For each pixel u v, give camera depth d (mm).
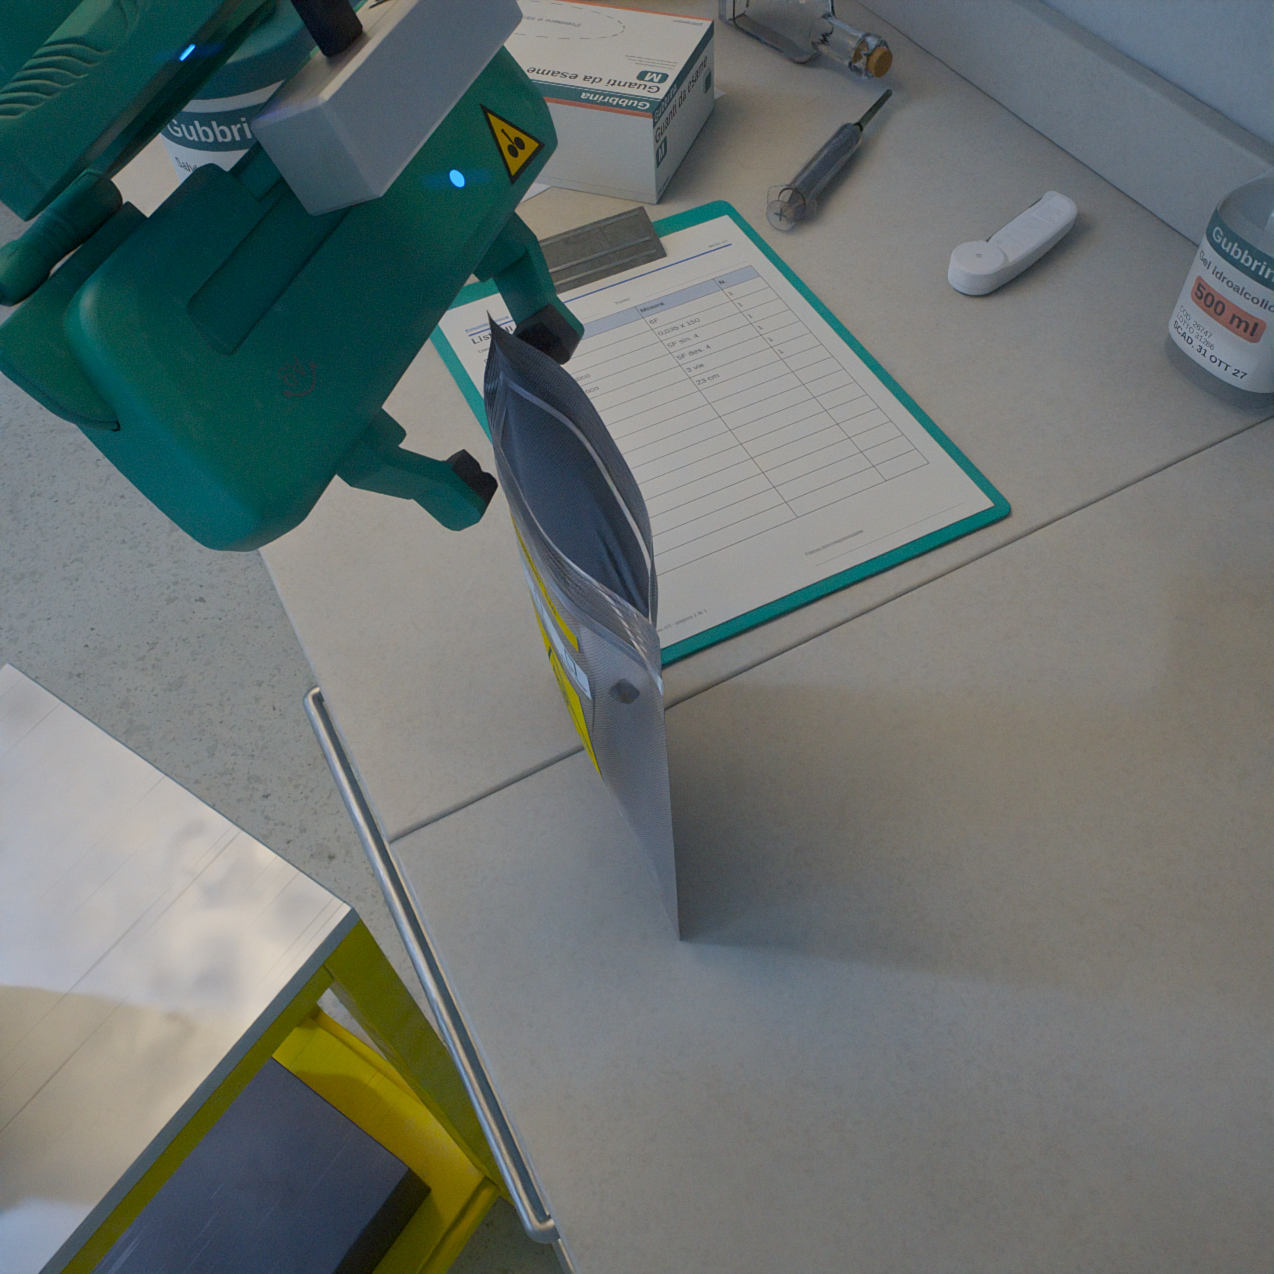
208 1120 600
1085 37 755
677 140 794
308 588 606
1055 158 797
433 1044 817
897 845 504
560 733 546
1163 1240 411
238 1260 1007
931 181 789
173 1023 595
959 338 694
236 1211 1030
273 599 1761
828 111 845
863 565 592
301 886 636
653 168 766
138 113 282
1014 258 710
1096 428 645
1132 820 506
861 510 613
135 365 273
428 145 354
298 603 600
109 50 249
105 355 270
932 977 470
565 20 810
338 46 270
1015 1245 412
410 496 351
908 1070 449
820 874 498
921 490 619
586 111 750
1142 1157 427
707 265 741
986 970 470
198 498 292
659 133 756
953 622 572
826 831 510
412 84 277
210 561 1812
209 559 1814
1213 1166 424
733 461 638
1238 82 683
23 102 250
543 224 782
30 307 272
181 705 1655
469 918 494
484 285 742
